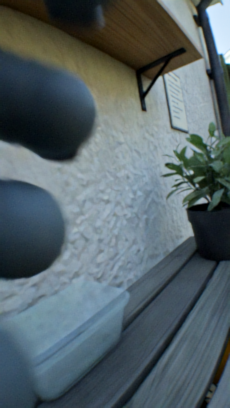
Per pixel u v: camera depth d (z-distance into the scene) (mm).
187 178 458
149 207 530
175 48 447
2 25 259
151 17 340
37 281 281
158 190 575
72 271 328
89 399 163
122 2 298
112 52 437
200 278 359
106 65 439
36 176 293
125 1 296
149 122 566
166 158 631
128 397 171
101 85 420
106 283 386
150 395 160
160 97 638
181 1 1034
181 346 213
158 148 595
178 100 742
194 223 430
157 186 572
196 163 415
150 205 534
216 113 1288
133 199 477
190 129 835
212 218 396
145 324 262
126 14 327
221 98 1195
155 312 285
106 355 217
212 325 236
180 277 376
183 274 386
